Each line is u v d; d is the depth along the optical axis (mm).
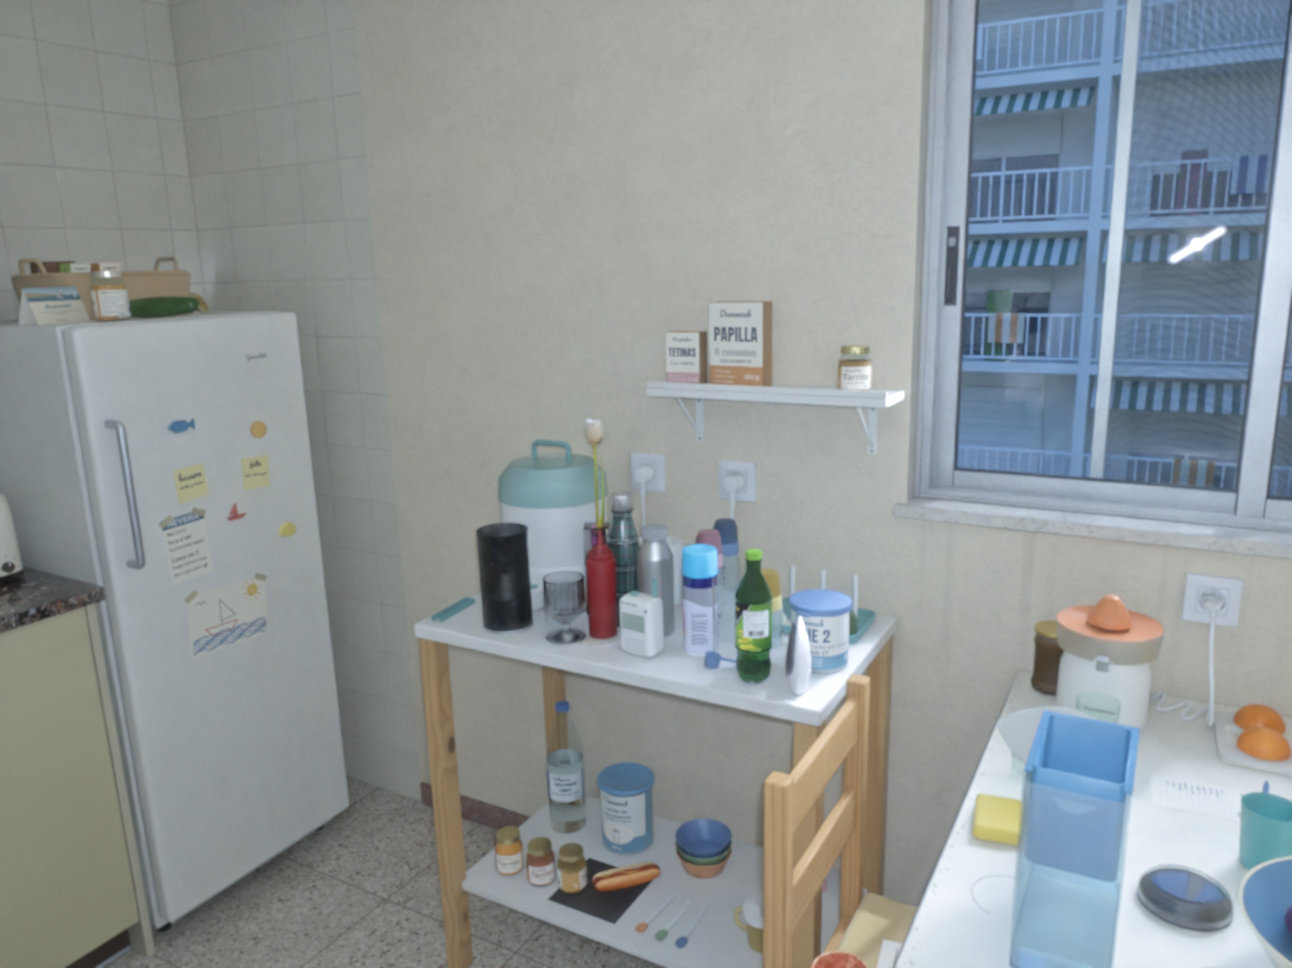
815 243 1835
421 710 2674
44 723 1895
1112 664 1489
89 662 1966
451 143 2211
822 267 1838
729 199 1903
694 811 2271
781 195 1848
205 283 2749
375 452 2548
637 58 1936
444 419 2401
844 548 1939
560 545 1955
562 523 1944
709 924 1894
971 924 1119
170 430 2039
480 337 2289
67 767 1944
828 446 1909
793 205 1841
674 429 2077
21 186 2299
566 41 2008
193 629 2130
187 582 2108
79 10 2378
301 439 2349
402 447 2495
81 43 2390
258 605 2279
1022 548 1763
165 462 2035
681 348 1934
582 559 1982
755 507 2019
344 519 2665
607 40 1961
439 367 2373
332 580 2745
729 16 1824
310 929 2228
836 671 1629
